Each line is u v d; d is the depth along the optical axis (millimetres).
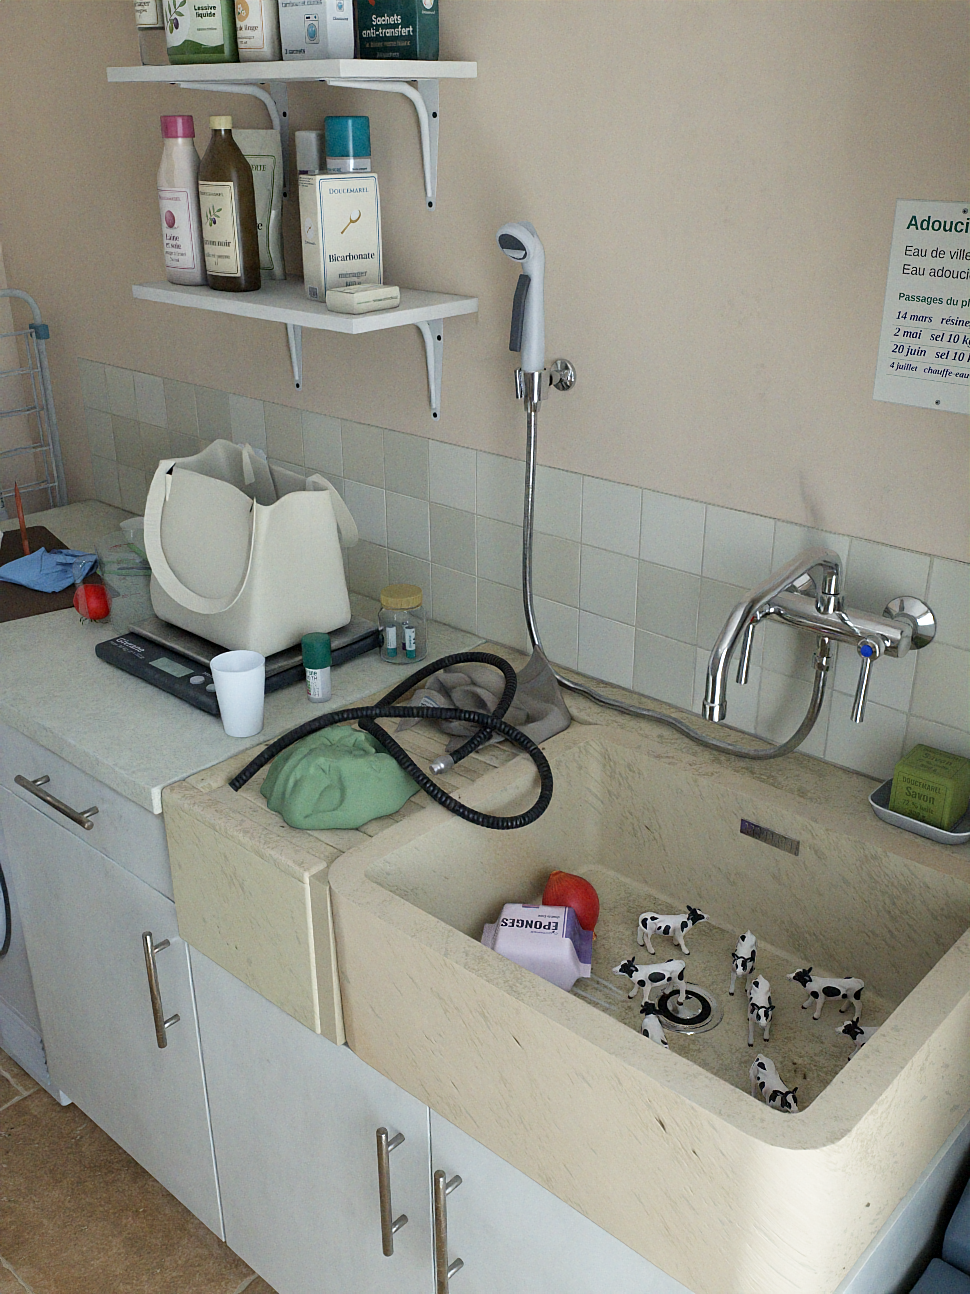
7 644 1940
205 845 1495
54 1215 2040
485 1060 1240
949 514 1374
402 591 1843
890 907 1412
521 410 1753
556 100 1556
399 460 1951
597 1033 1125
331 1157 1549
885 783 1483
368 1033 1381
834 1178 1029
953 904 1356
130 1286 1917
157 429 2391
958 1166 1351
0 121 2443
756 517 1539
